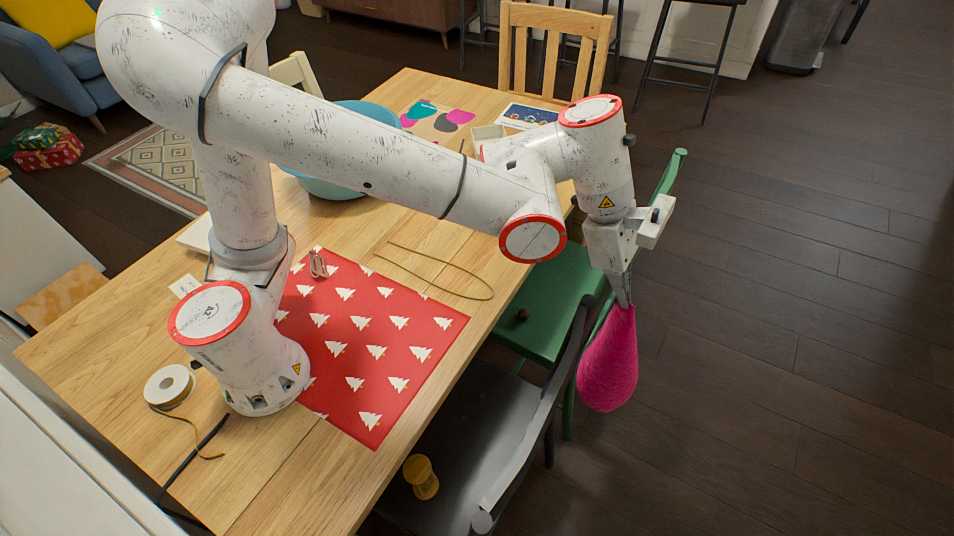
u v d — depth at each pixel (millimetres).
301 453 737
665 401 1535
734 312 1751
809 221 2043
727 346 1658
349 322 899
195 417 786
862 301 1754
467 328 876
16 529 638
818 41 2693
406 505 949
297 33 3672
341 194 1086
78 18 2666
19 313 1714
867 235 1971
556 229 508
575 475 1398
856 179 2208
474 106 1400
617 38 2685
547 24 1590
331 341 872
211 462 735
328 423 767
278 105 408
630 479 1382
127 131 2827
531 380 1609
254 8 484
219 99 390
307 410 784
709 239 2002
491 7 3404
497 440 1027
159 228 2228
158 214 2297
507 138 595
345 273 983
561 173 583
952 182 2161
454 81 1507
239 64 450
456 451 1016
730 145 2433
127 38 371
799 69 2833
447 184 471
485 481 972
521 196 504
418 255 1007
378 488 697
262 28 505
